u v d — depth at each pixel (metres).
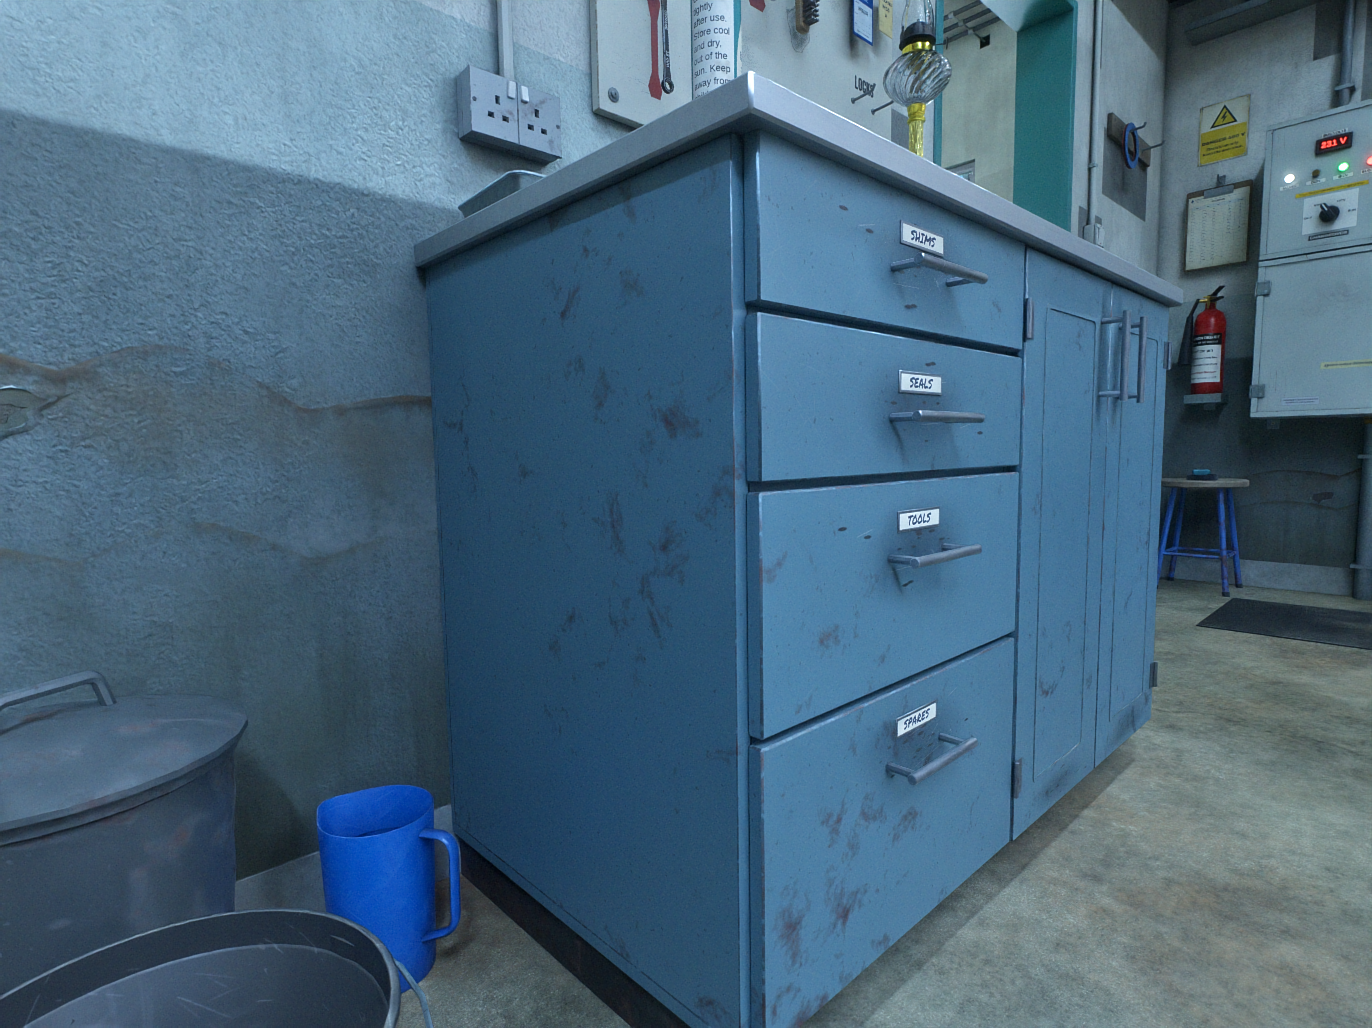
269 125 0.863
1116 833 1.160
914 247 0.735
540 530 0.825
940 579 0.813
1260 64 2.939
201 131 0.818
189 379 0.823
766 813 0.626
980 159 3.782
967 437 0.838
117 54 0.764
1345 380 2.650
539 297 0.790
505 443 0.867
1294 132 2.705
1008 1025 0.781
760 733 0.617
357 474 0.954
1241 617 2.528
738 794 0.627
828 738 0.683
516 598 0.876
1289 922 0.940
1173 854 1.098
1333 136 2.620
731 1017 0.653
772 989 0.646
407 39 0.966
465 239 0.870
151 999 0.553
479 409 0.907
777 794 0.635
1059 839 1.145
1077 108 2.526
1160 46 3.104
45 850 0.541
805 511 0.639
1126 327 1.083
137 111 0.778
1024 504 0.954
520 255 0.812
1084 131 2.582
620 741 0.744
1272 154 2.755
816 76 1.522
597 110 1.163
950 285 0.782
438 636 1.043
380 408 0.969
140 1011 0.549
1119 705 1.280
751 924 0.642
